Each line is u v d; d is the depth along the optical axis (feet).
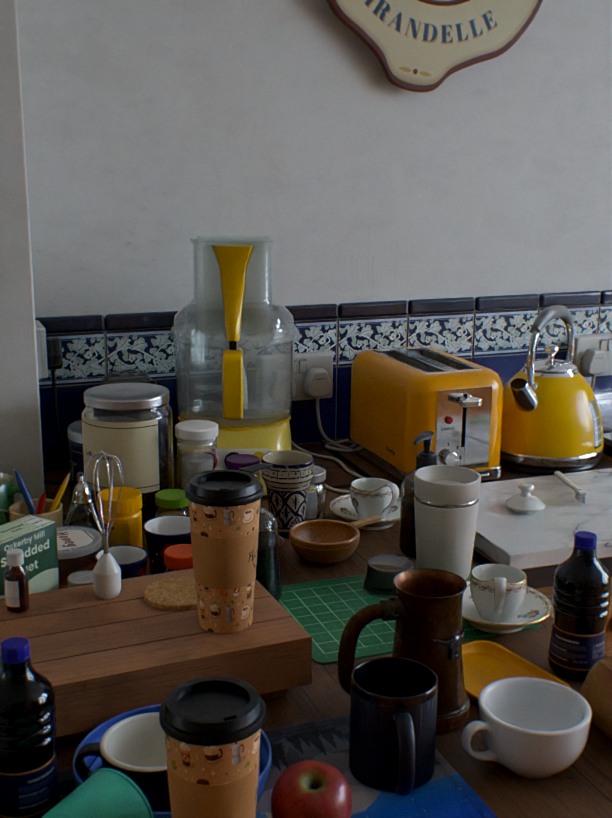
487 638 4.240
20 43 5.782
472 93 6.777
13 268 5.186
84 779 3.135
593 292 7.397
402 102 6.626
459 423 5.893
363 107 6.545
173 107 6.144
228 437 5.832
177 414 6.561
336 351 6.837
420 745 3.217
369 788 3.254
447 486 4.533
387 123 6.624
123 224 6.201
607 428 6.627
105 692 3.428
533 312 7.286
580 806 3.186
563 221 7.233
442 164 6.820
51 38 5.830
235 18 6.149
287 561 4.987
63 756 3.414
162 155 6.186
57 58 5.864
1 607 3.905
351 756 3.309
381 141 6.638
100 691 3.420
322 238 6.652
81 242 6.141
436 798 3.210
